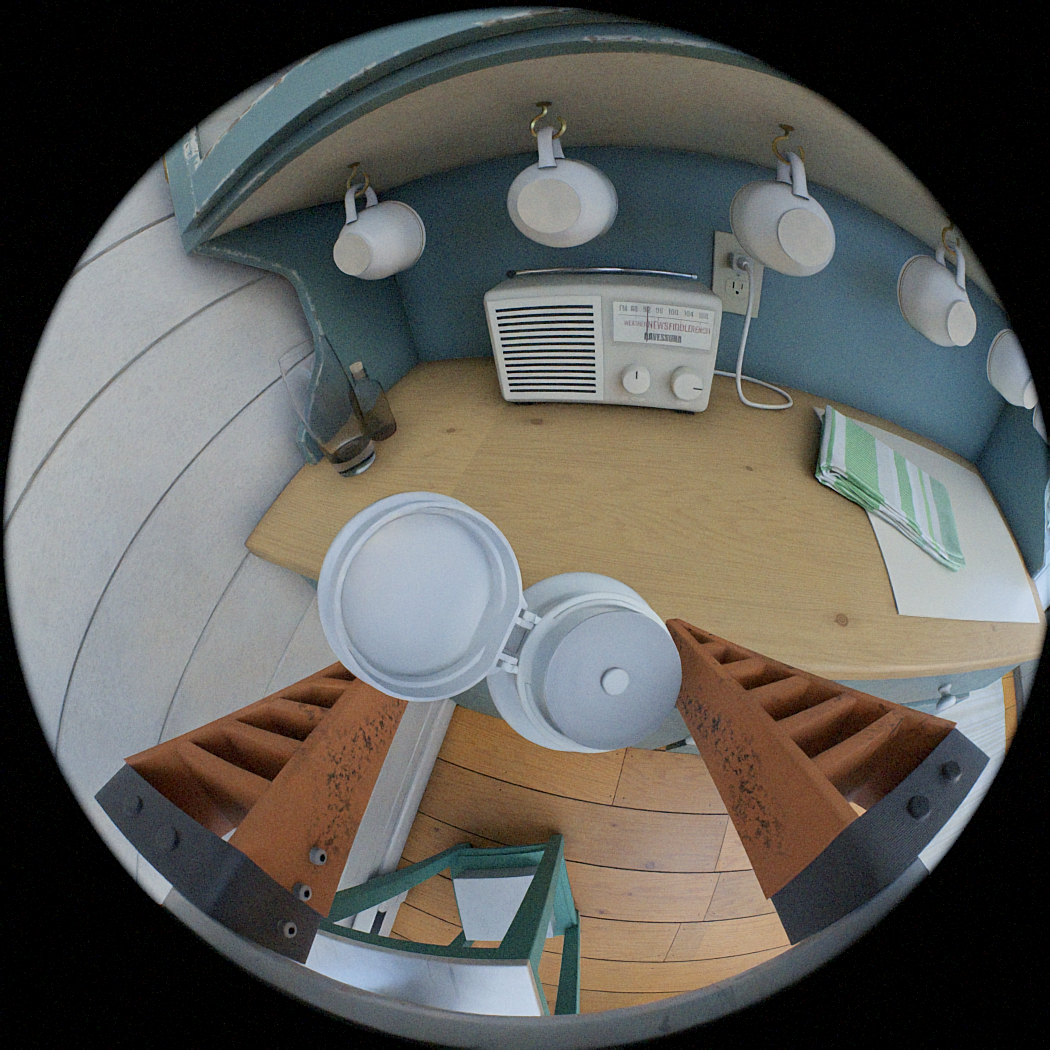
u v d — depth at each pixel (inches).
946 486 8.96
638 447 12.76
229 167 2.44
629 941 16.59
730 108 2.51
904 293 4.34
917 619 6.11
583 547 10.13
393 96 2.43
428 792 31.83
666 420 13.77
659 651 2.74
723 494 10.75
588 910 20.57
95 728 3.44
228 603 12.09
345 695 2.25
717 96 2.13
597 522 10.66
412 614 2.83
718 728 2.17
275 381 13.06
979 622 4.55
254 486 13.16
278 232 8.20
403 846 26.81
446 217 13.22
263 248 7.98
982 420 7.20
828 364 13.01
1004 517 6.19
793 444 12.10
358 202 11.31
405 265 9.96
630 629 2.77
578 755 33.57
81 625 4.09
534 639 3.07
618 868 23.91
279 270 9.63
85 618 4.35
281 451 14.44
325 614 2.22
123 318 4.00
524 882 18.31
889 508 8.28
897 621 6.40
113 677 5.24
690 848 23.71
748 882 18.31
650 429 13.44
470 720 37.60
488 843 27.45
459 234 14.05
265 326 11.23
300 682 2.33
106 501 5.51
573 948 12.46
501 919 15.70
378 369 18.04
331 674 2.60
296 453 15.45
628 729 2.55
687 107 3.23
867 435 11.23
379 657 2.64
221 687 11.20
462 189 11.70
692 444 12.59
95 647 4.62
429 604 2.93
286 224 8.32
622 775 31.27
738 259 10.51
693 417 13.79
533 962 4.76
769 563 8.81
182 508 9.34
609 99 3.62
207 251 5.71
